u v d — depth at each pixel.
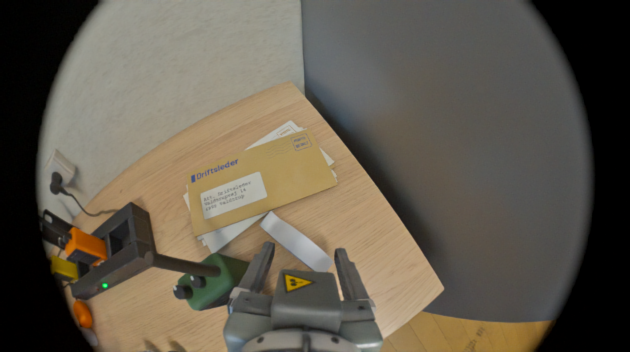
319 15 0.261
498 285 0.163
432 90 0.174
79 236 0.141
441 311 0.325
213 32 0.251
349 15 0.210
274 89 0.413
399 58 0.189
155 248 0.255
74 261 0.166
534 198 0.103
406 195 0.308
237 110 0.387
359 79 0.275
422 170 0.249
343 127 0.398
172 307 0.218
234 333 0.073
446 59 0.138
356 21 0.207
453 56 0.129
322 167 0.315
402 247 0.269
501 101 0.108
